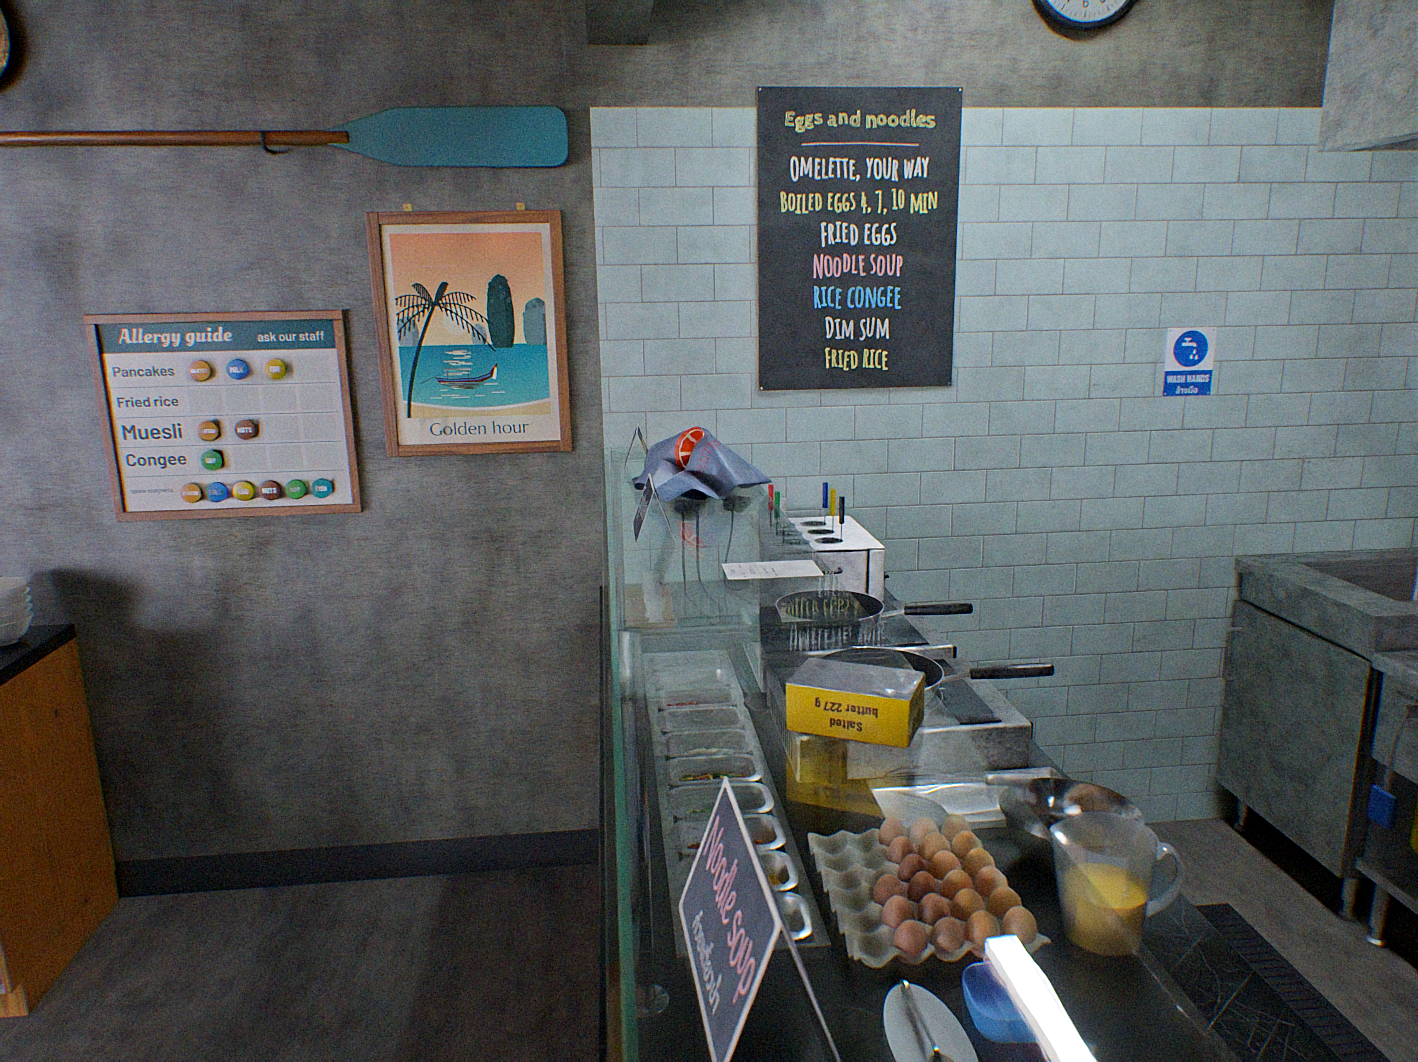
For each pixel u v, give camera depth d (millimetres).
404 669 2948
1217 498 3093
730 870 523
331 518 2826
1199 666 3220
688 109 2678
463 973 2654
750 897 485
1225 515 3109
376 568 2872
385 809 3042
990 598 3090
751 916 477
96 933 2849
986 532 3040
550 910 2919
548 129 2599
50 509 2741
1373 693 2617
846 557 2516
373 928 2850
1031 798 1562
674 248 2756
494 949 2750
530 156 2610
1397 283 2995
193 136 2509
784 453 2919
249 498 2766
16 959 2480
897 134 2736
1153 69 2780
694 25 2633
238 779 2972
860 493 2971
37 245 2589
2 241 2579
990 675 1810
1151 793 3309
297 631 2889
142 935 2837
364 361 2739
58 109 2524
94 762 2887
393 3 2548
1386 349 3040
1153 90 2793
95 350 2643
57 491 2733
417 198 2658
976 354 2911
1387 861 2680
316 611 2882
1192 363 2982
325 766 2991
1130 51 2763
